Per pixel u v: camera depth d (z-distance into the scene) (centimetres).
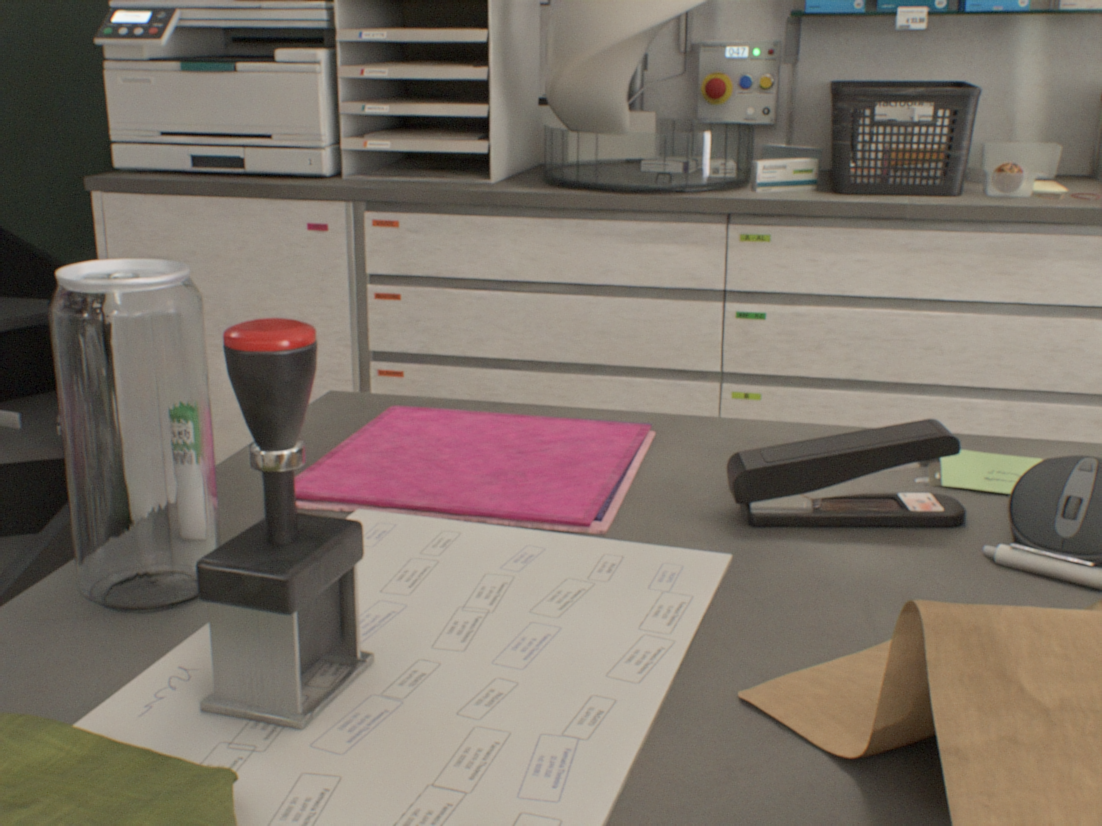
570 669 54.0
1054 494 66.7
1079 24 234.4
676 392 221.5
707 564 64.7
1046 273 202.1
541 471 77.1
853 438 70.8
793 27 233.9
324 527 52.1
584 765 47.0
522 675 53.5
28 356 295.9
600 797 45.1
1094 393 205.4
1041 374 206.5
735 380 220.0
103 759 45.1
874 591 62.3
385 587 62.0
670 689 53.0
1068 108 238.6
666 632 57.4
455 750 48.0
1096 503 65.6
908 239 205.5
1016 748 41.1
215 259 235.1
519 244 220.8
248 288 235.1
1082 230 200.7
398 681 53.0
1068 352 204.6
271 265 232.8
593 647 56.0
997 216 200.6
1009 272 203.4
